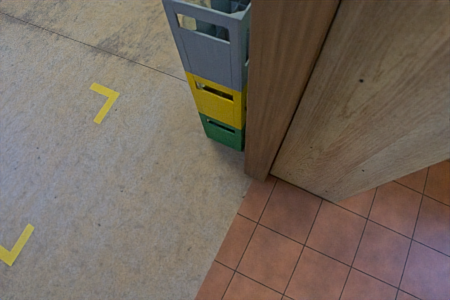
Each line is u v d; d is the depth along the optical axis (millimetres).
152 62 1510
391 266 1063
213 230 1169
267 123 640
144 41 1573
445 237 1086
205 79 774
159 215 1205
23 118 1442
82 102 1449
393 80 389
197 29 728
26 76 1553
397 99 421
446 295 1008
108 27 1643
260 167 1023
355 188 888
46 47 1628
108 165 1305
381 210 1149
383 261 1073
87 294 1097
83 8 1734
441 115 399
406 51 332
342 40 372
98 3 1739
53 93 1488
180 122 1362
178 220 1193
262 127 676
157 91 1437
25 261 1159
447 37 287
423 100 392
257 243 1139
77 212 1230
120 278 1116
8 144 1388
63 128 1398
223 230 1167
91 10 1719
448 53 303
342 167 786
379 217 1139
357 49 373
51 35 1664
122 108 1415
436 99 376
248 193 1217
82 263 1145
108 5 1722
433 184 1171
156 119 1377
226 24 514
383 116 480
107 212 1223
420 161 546
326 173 895
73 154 1339
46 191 1276
